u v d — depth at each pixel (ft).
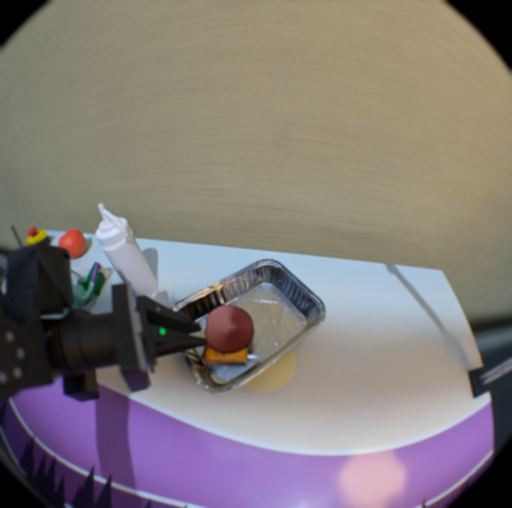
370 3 0.369
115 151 1.343
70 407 0.573
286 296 1.134
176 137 1.234
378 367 0.784
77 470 0.335
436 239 1.368
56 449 0.369
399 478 0.336
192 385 0.772
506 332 2.358
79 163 1.443
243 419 0.665
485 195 0.899
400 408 0.601
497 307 1.798
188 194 1.574
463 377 0.592
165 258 1.392
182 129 1.187
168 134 1.221
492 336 2.499
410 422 0.533
